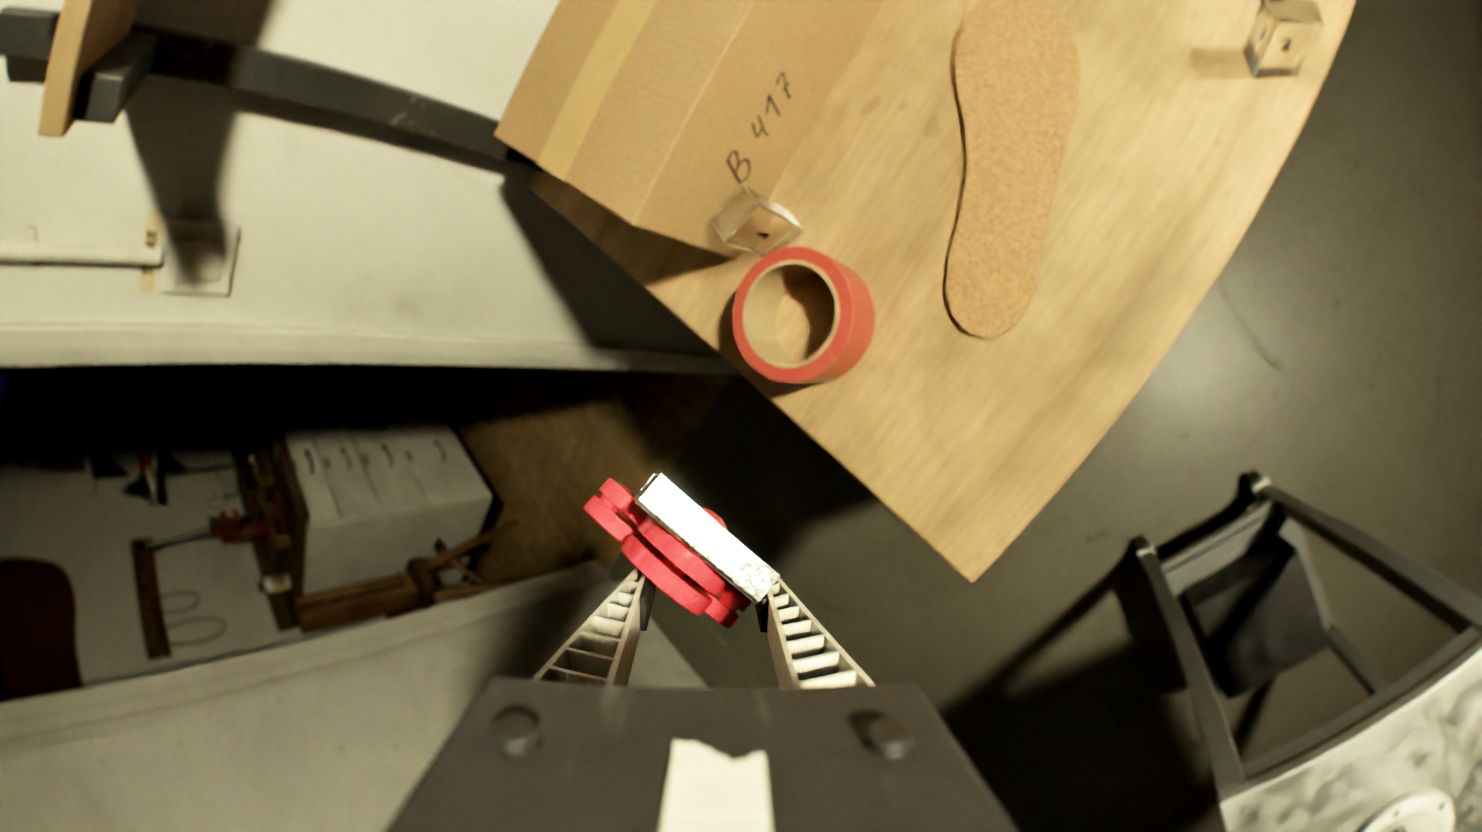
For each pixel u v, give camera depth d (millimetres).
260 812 651
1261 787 262
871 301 421
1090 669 1062
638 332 1054
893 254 415
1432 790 159
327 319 576
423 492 1893
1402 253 633
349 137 462
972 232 376
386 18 404
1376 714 218
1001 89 353
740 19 323
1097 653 1055
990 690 1190
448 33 463
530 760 53
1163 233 306
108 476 1414
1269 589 633
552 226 750
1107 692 1037
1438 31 437
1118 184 320
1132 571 1018
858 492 1368
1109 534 1048
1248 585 654
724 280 500
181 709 696
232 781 654
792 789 51
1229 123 269
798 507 1460
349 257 551
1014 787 1145
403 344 674
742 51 341
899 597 1316
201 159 349
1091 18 312
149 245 348
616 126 386
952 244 385
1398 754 192
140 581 1273
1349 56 625
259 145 390
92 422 1361
